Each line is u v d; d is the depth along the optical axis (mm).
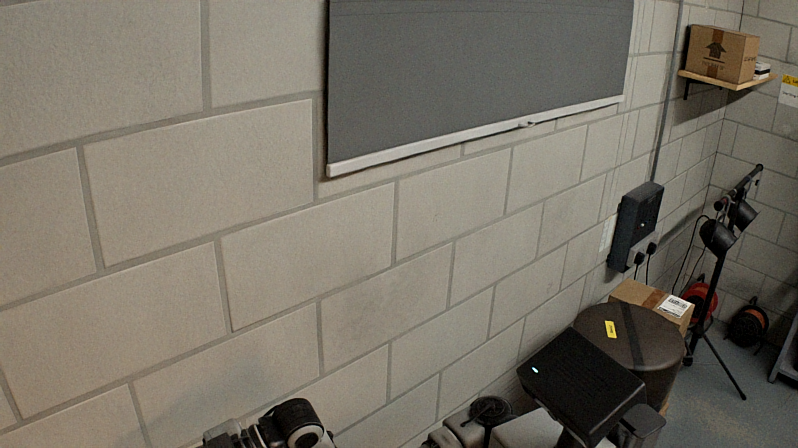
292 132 1059
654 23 2066
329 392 1398
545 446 1058
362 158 1175
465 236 1594
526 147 1666
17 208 724
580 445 984
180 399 1066
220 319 1081
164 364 1015
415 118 1259
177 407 1066
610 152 2118
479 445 1167
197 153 929
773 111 3042
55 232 782
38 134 715
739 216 2760
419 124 1275
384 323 1463
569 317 2372
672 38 2252
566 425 889
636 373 1733
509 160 1625
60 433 879
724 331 3541
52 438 868
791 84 2907
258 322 1157
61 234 791
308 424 827
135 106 817
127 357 947
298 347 1266
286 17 958
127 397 970
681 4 2154
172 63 837
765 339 3437
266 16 929
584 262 2282
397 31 1131
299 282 1201
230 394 1161
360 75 1104
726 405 2874
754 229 3332
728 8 2762
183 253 973
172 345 1015
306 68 1030
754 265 3388
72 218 798
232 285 1075
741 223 2762
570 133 1835
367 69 1111
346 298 1327
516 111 1532
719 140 3353
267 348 1198
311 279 1224
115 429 968
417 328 1578
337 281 1284
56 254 794
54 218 774
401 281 1454
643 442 1035
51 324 817
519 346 2108
